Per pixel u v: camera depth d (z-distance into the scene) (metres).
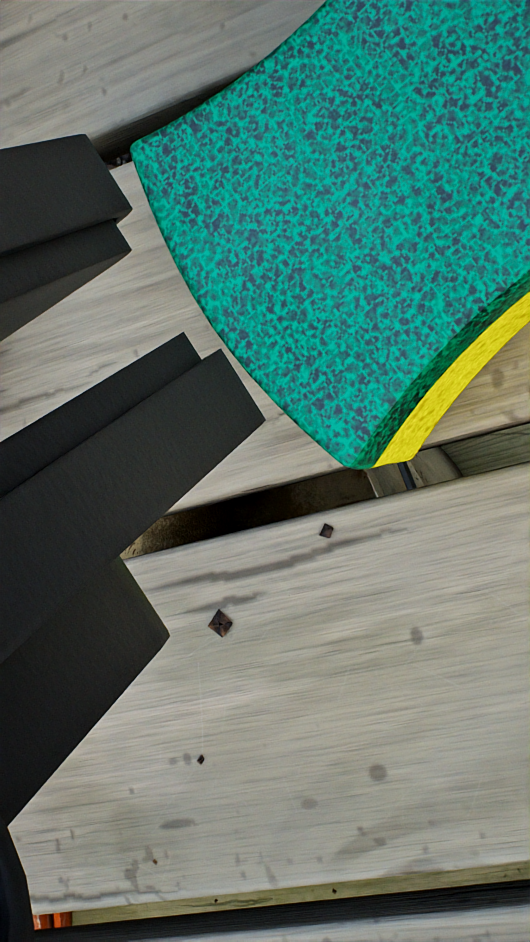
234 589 0.280
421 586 0.263
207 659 0.284
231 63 0.275
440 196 0.228
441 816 0.263
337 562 0.270
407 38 0.229
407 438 0.251
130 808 0.294
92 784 0.298
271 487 0.286
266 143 0.242
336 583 0.270
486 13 0.223
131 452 0.070
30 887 0.307
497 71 0.223
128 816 0.295
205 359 0.083
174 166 0.250
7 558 0.057
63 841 0.302
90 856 0.299
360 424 0.237
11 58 0.298
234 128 0.244
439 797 0.263
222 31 0.275
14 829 0.308
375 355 0.235
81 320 0.293
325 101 0.236
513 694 0.256
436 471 0.729
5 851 0.053
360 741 0.270
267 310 0.243
